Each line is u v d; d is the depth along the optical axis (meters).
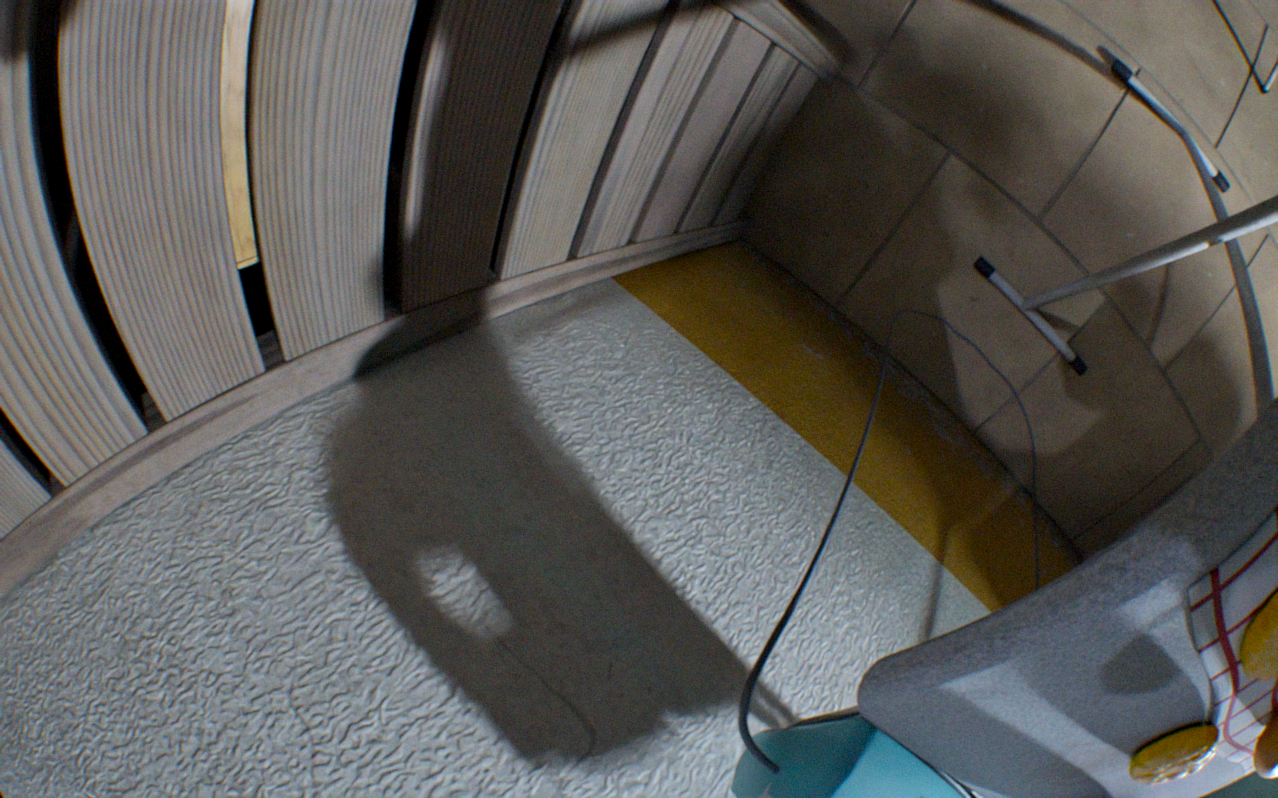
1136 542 0.088
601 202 0.507
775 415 0.601
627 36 0.326
